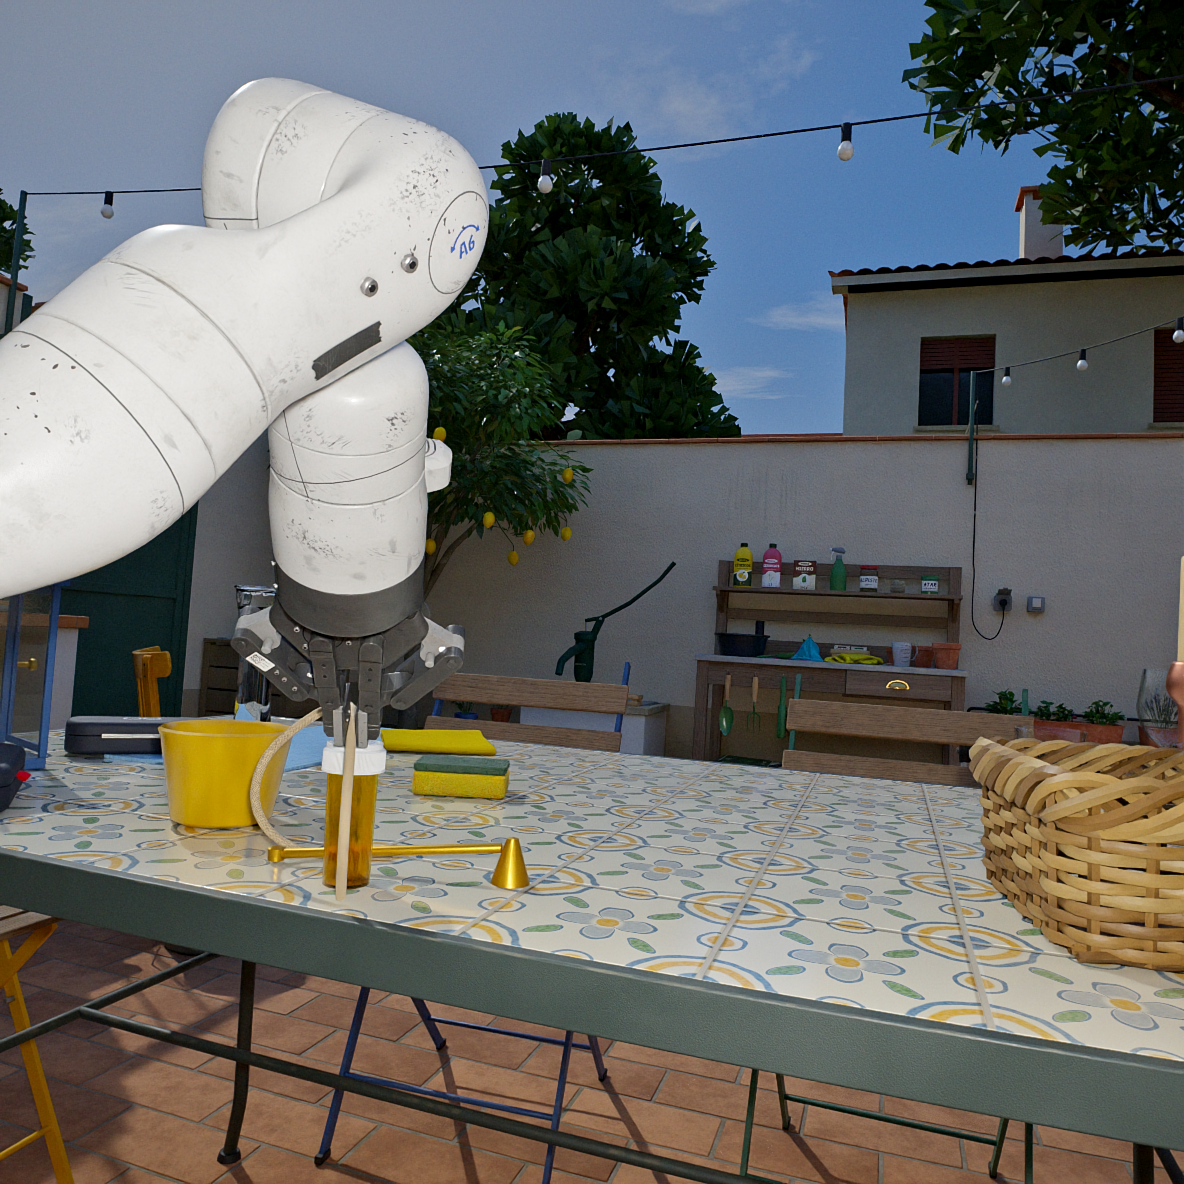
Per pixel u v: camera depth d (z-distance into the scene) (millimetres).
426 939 479
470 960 469
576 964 452
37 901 570
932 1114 1728
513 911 534
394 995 2158
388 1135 1553
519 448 5504
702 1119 1669
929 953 499
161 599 4050
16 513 225
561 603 5410
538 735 1753
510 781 1007
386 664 491
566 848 703
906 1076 397
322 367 299
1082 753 681
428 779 889
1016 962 490
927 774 1493
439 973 475
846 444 4935
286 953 506
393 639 478
